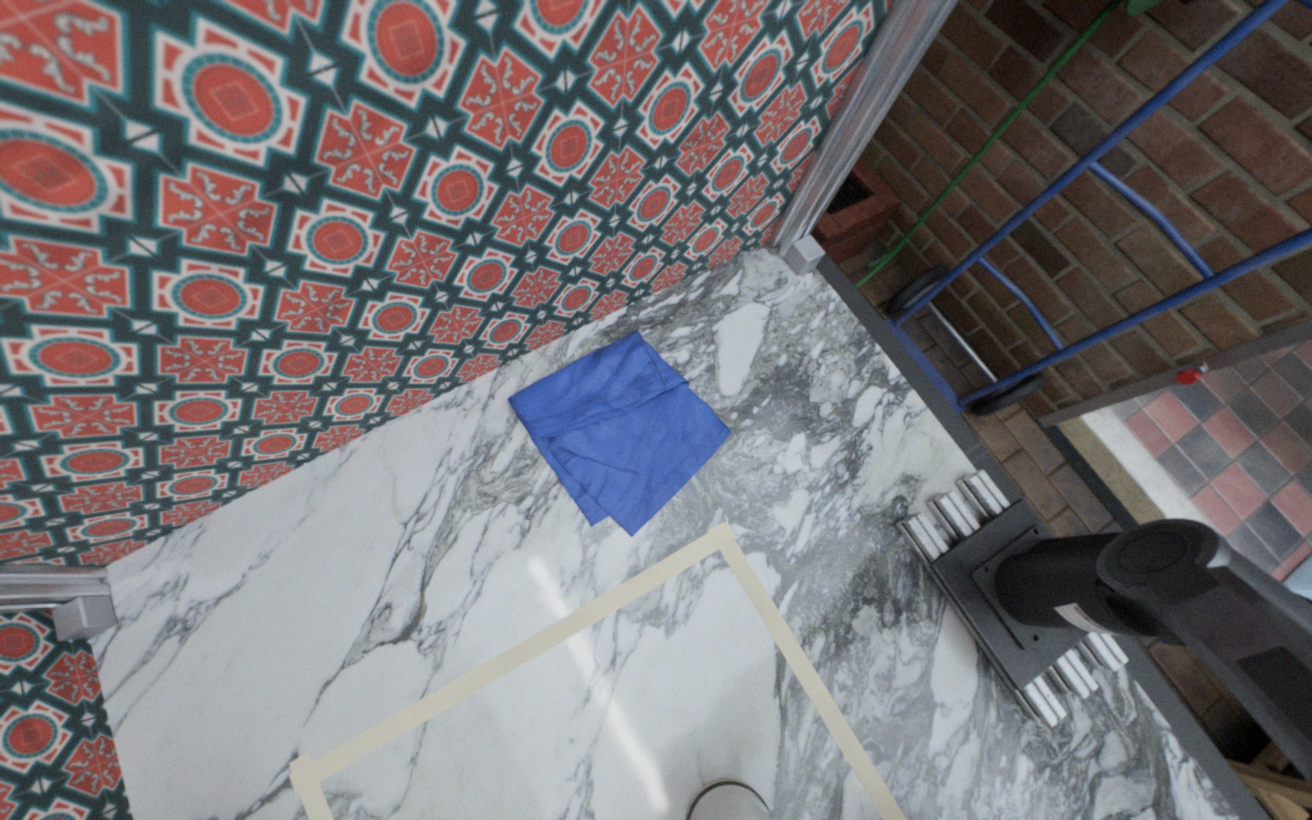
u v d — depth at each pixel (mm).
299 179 200
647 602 388
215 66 151
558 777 348
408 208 242
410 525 401
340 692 360
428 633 376
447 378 415
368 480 411
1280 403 1429
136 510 340
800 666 376
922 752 359
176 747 344
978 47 1055
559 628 380
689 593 391
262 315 252
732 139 324
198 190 182
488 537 400
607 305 449
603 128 261
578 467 415
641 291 459
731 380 450
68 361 213
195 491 360
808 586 395
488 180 253
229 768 342
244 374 282
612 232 352
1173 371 1031
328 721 354
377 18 163
